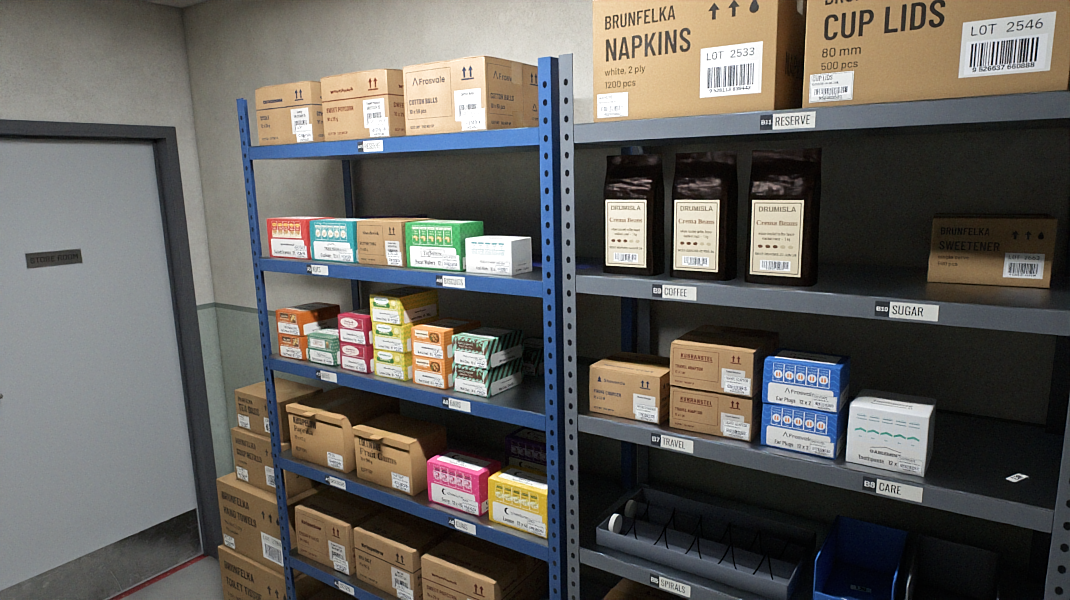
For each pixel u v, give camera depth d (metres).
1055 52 1.065
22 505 2.768
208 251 3.235
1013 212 1.475
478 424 2.454
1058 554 1.150
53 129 2.660
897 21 1.178
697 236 1.459
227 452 3.405
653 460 2.076
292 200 2.826
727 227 1.433
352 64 2.504
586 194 2.052
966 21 1.123
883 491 1.291
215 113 3.023
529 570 2.117
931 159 1.543
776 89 1.312
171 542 3.297
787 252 1.360
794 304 1.325
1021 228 1.282
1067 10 1.048
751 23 1.309
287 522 2.493
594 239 2.062
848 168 1.641
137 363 3.096
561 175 1.567
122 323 3.027
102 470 3.010
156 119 2.987
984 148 1.485
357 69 2.494
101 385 2.977
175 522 3.305
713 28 1.351
